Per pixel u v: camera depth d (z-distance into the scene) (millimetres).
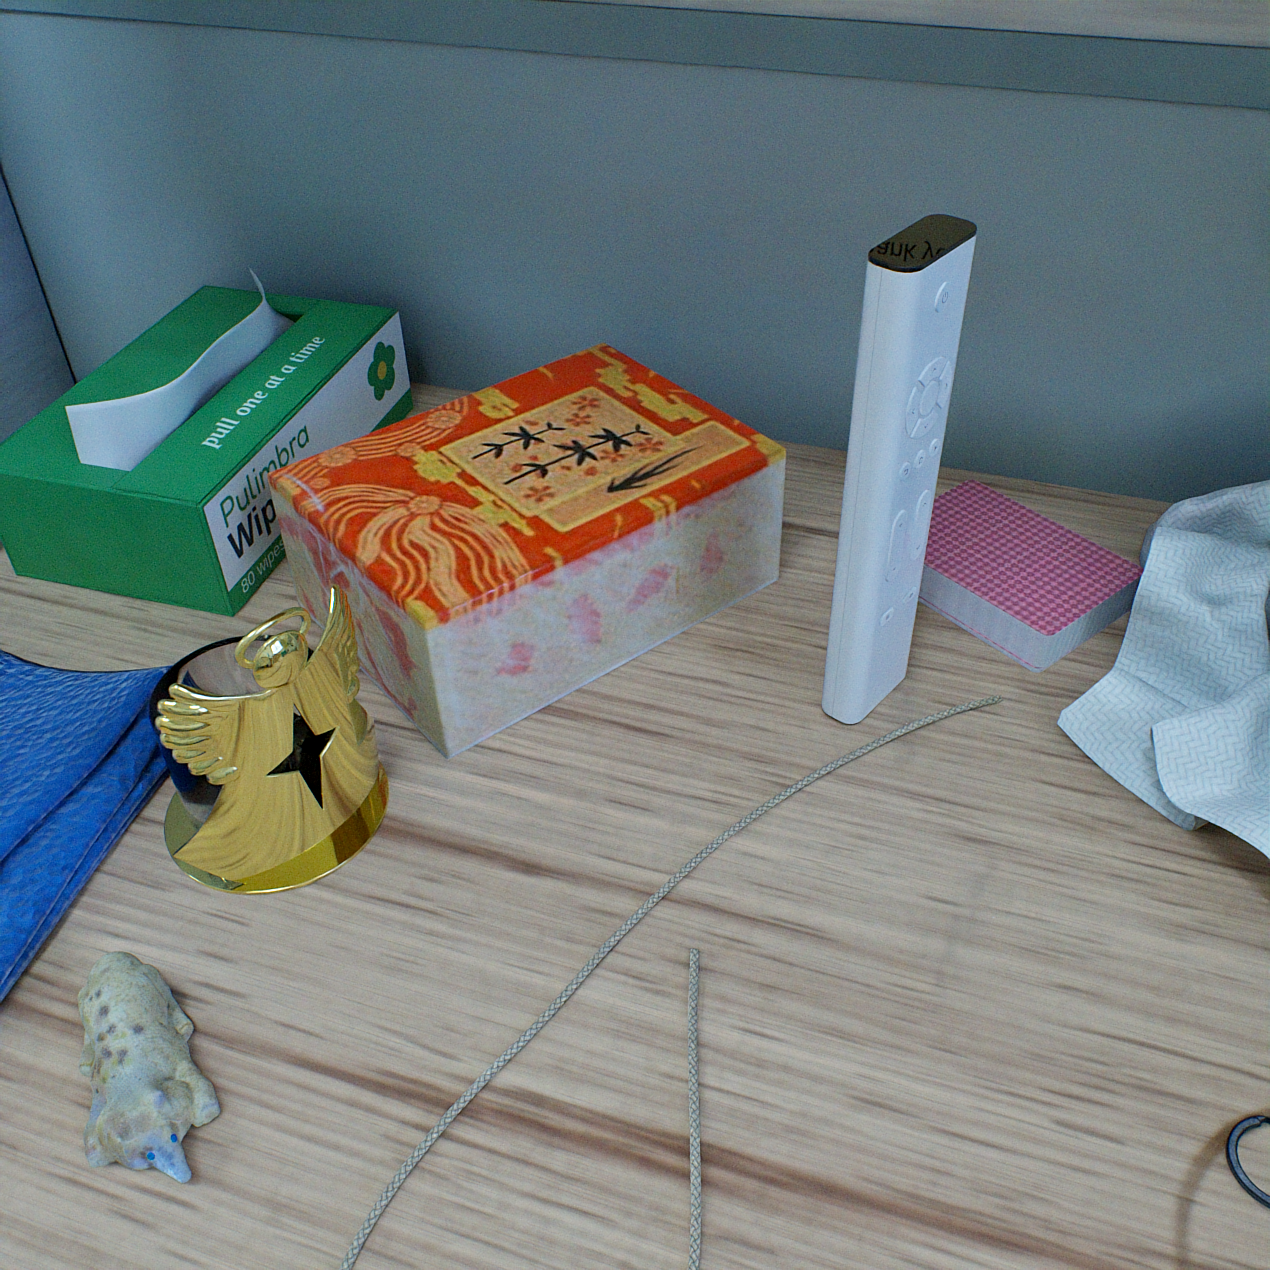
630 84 525
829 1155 335
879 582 416
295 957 387
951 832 419
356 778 415
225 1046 364
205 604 515
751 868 409
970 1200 325
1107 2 450
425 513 455
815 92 502
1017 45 466
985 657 485
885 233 528
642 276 579
